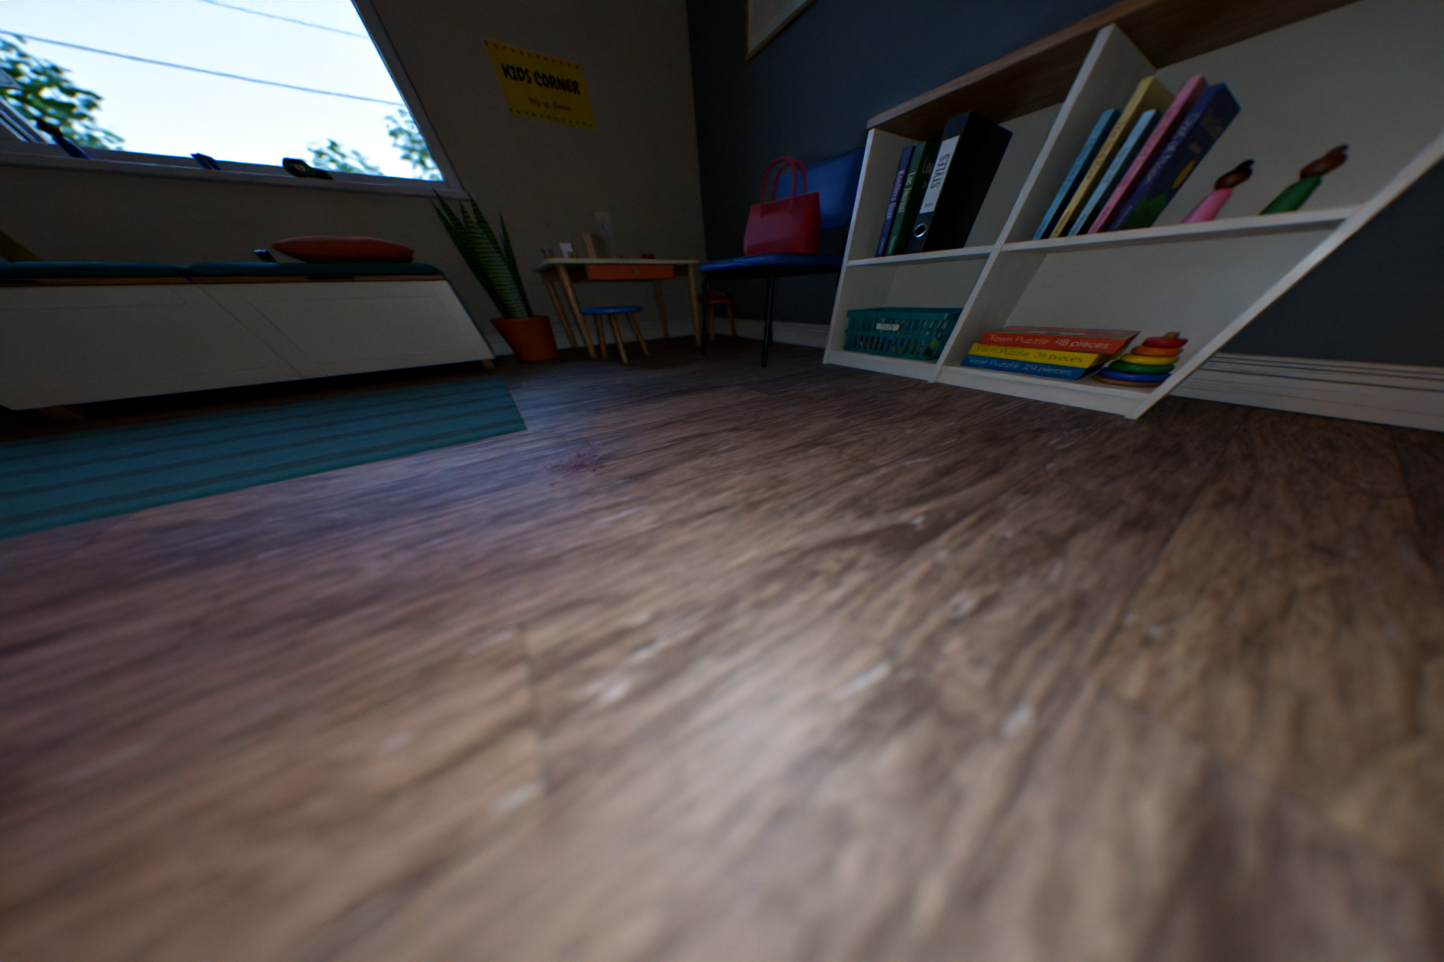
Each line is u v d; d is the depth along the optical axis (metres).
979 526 0.388
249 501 0.499
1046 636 0.266
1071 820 0.175
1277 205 0.487
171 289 0.861
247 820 0.187
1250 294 0.629
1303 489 0.430
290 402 1.019
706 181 1.676
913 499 0.442
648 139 1.506
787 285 1.568
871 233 0.968
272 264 0.922
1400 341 0.554
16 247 0.818
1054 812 0.178
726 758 0.204
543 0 1.137
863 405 0.796
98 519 0.470
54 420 0.934
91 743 0.223
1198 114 0.477
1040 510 0.411
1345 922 0.145
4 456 0.690
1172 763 0.194
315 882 0.166
